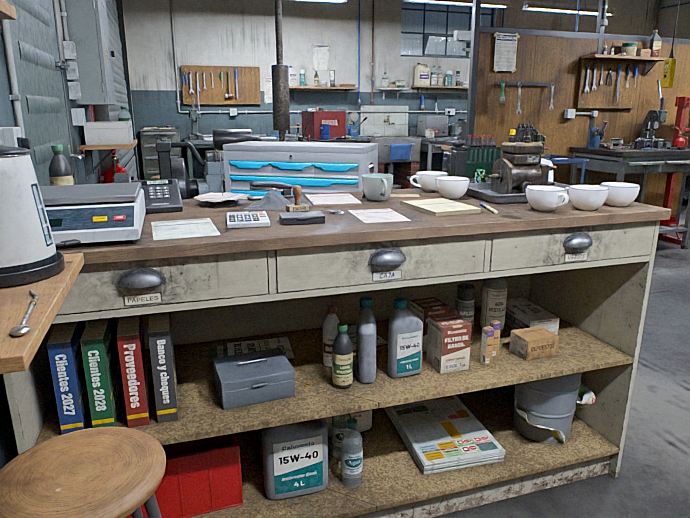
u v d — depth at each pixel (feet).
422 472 5.586
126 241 3.840
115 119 13.597
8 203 2.874
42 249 3.047
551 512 5.577
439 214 4.844
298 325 6.393
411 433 6.082
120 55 17.347
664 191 18.029
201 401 4.839
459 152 11.037
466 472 5.602
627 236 5.216
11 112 5.119
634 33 26.381
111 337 4.611
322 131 14.062
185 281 4.010
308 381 5.201
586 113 16.200
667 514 5.531
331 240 4.202
